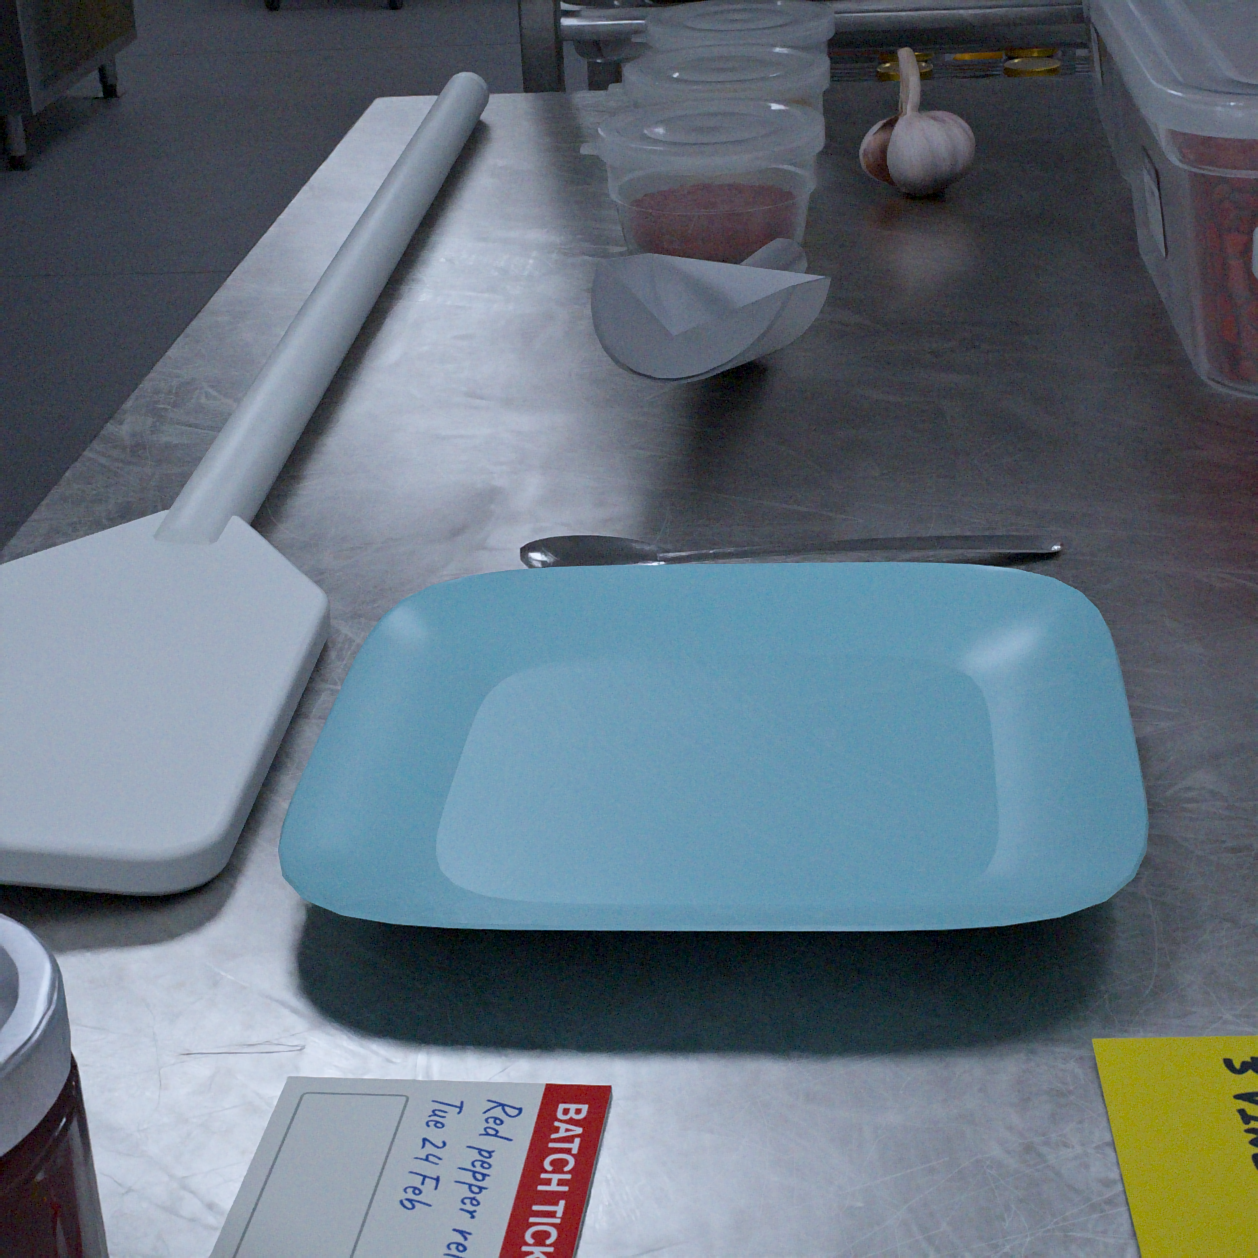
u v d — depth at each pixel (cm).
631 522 87.9
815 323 107.8
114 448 97.7
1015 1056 56.9
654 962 61.4
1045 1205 52.0
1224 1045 56.7
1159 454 91.3
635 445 95.0
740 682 74.7
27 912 65.2
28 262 466.6
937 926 58.6
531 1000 60.1
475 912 61.5
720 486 90.6
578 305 112.0
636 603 78.2
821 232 121.0
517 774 70.0
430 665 75.1
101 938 63.8
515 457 94.5
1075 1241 50.9
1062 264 114.0
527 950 62.2
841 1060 57.1
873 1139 54.4
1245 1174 52.5
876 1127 54.7
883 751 70.1
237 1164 54.7
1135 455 91.4
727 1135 54.8
